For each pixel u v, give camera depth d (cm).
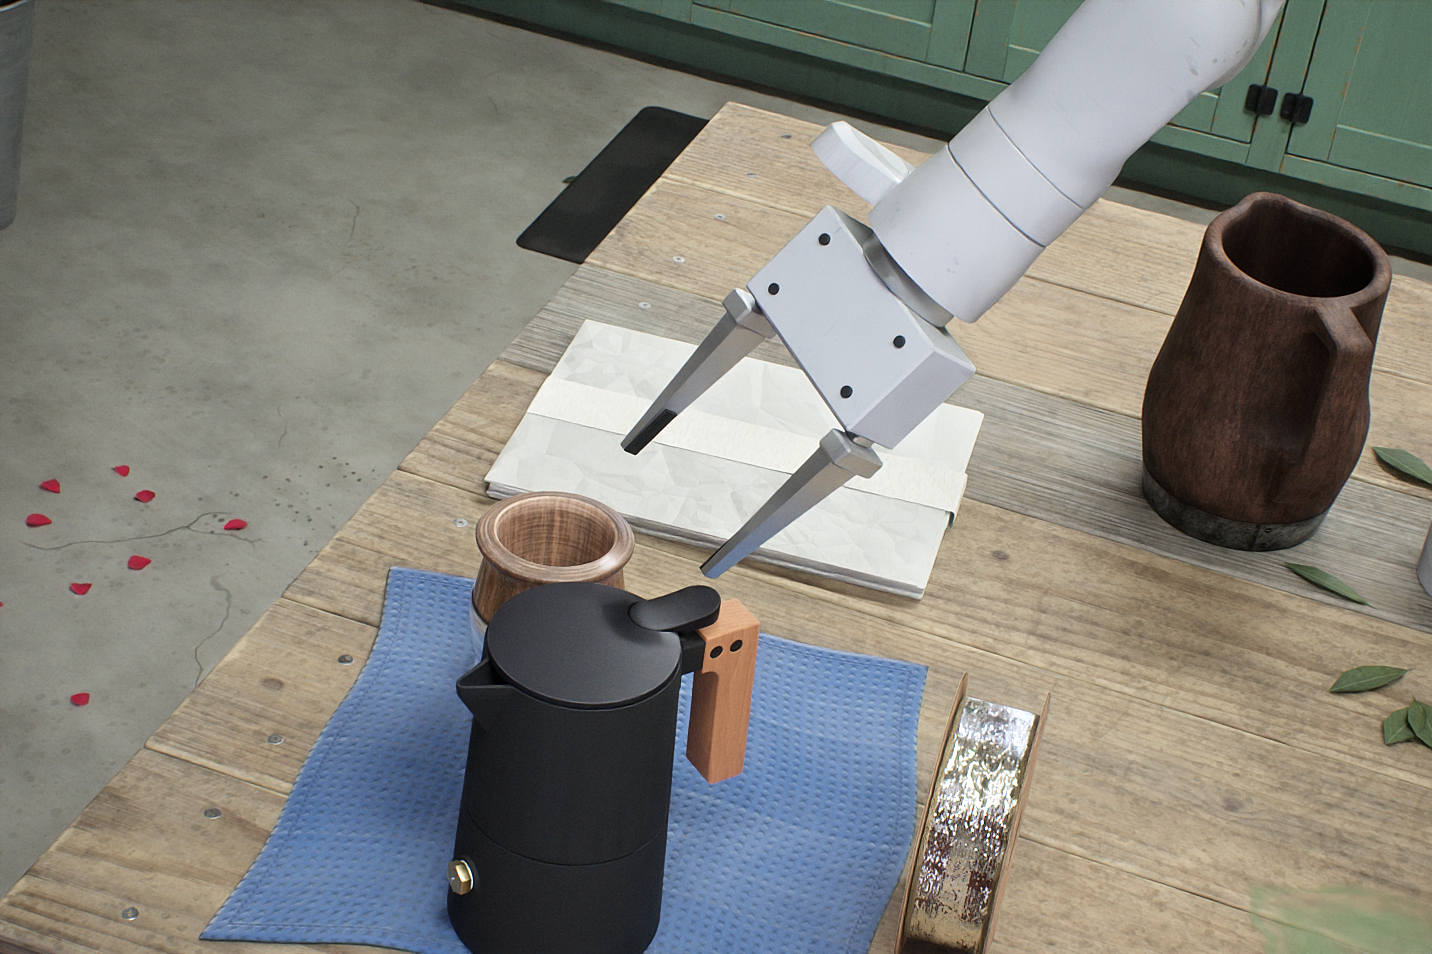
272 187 371.3
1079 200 128.4
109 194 364.6
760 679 145.6
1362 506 166.7
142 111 385.2
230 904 127.0
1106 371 177.0
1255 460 156.3
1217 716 147.6
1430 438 174.3
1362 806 142.6
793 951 128.5
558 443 160.7
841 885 132.6
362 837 131.8
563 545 141.6
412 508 155.5
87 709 276.4
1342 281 159.8
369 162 380.4
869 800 138.1
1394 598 158.9
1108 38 124.3
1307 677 151.5
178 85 393.1
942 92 405.3
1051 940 131.4
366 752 137.0
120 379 327.6
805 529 156.0
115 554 298.5
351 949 125.7
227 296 346.3
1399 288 190.6
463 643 145.4
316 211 367.2
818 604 152.1
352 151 382.6
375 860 130.6
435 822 133.3
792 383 169.2
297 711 139.4
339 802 133.7
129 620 289.2
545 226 368.6
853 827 136.3
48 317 337.4
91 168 369.9
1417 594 159.5
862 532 156.4
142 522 304.0
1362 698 150.4
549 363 170.3
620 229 185.8
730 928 129.4
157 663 283.7
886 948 129.6
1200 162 396.5
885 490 160.2
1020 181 127.3
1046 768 142.2
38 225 355.7
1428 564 159.4
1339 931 134.4
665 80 412.8
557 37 421.1
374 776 135.7
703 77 415.2
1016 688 147.7
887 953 129.4
